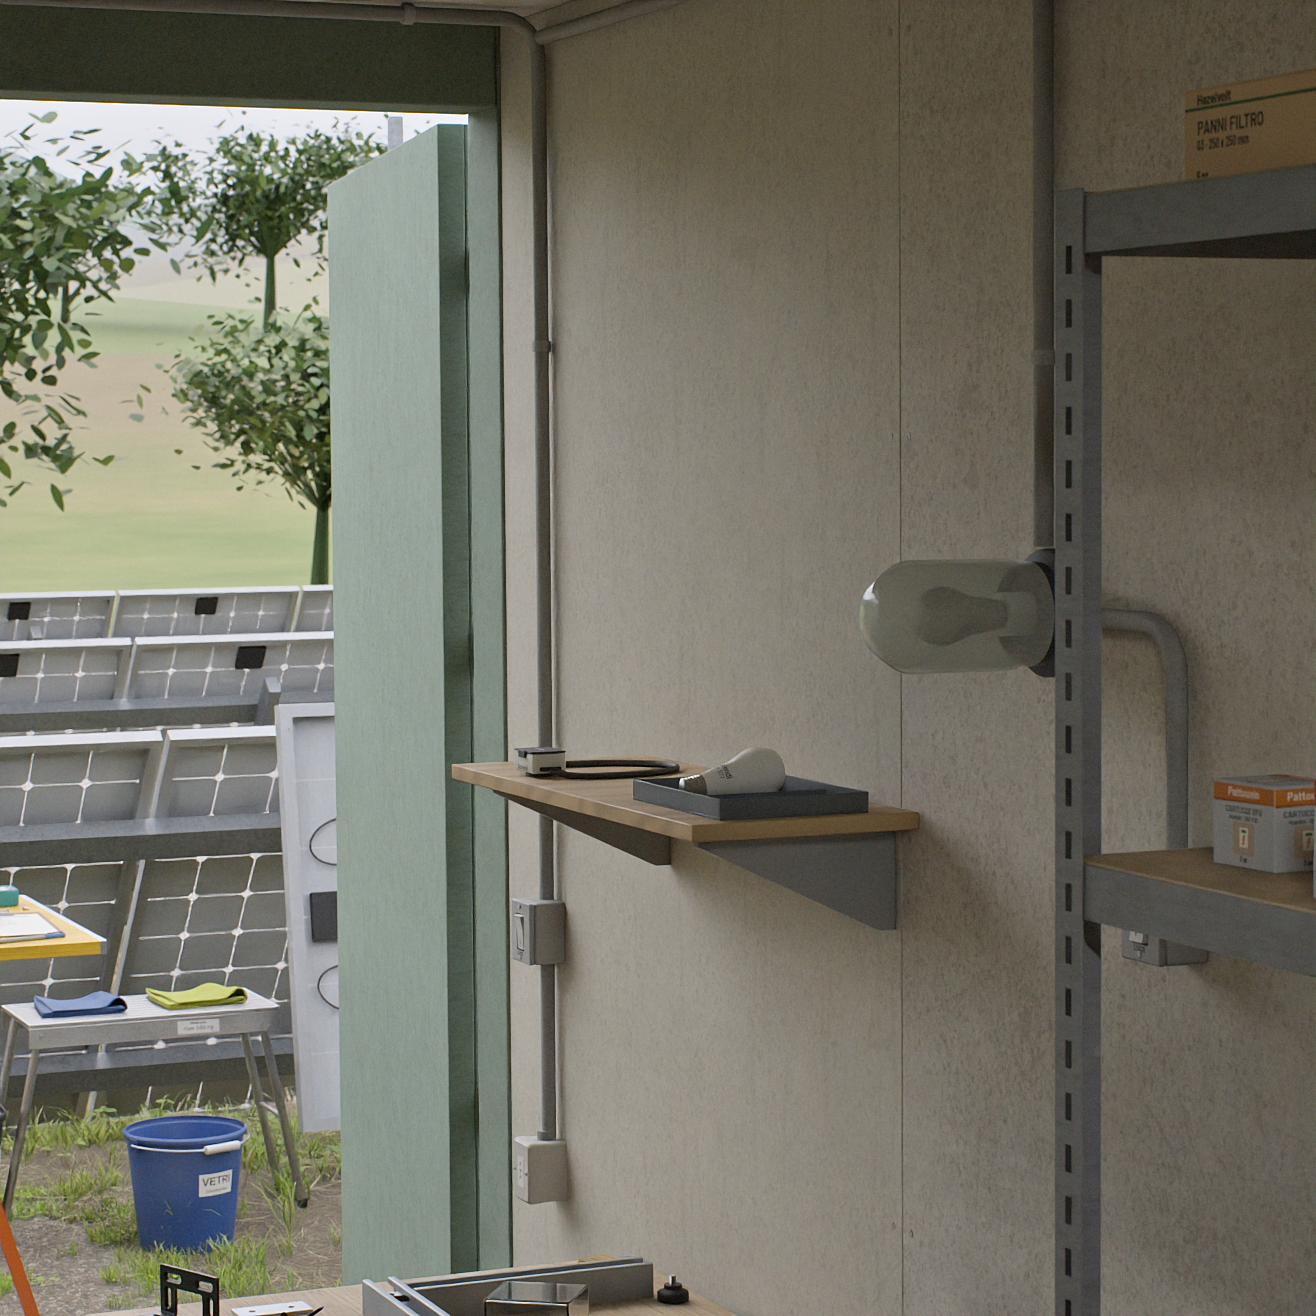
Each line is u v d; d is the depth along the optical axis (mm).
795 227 3727
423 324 4869
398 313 5095
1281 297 2858
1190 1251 3042
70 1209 7986
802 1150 3790
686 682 4047
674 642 4076
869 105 3552
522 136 4490
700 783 3577
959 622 3155
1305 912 2152
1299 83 2230
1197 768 3004
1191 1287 3042
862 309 3583
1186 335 2997
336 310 5765
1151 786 3077
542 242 4395
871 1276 3640
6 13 4292
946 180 3401
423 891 4986
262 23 4425
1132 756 3106
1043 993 3273
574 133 4319
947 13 3387
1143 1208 3114
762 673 3846
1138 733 3095
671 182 4039
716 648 3962
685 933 4075
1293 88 2237
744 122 3842
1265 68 2868
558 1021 4476
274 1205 8076
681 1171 4110
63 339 47897
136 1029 7822
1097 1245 2466
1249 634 2920
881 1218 3613
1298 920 2155
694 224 3980
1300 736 2853
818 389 3688
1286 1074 2890
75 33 4329
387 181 5172
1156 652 3061
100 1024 7787
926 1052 3504
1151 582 3065
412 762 5061
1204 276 2967
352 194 5545
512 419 4560
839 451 3645
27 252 47636
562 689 4422
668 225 4051
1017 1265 3339
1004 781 3331
